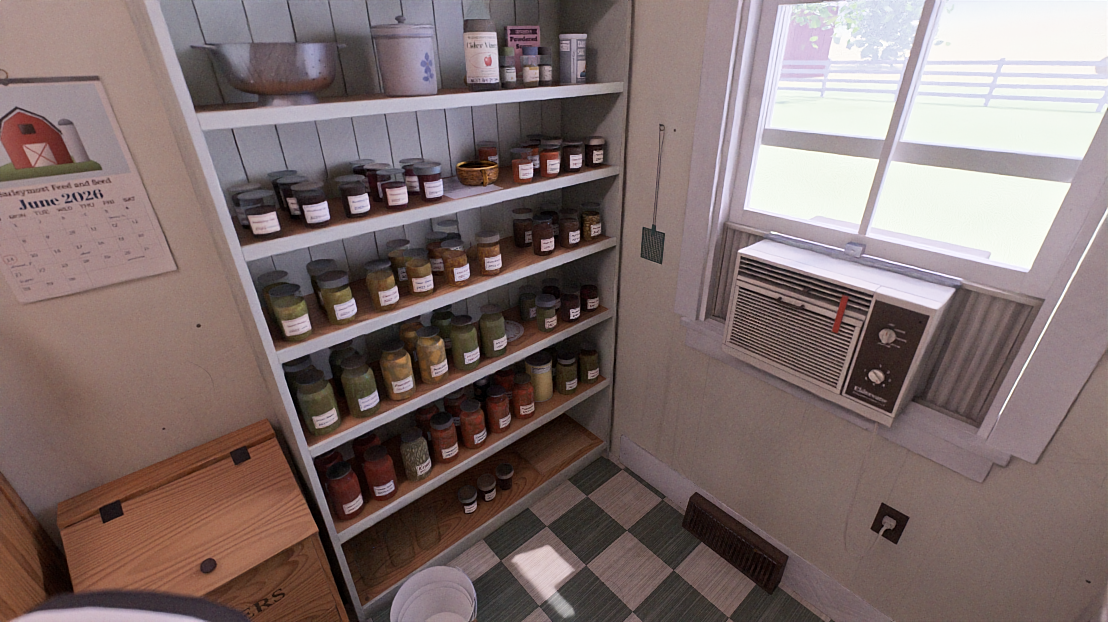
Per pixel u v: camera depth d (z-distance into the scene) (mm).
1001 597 1243
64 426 1170
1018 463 1124
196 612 445
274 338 1206
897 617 1482
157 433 1306
